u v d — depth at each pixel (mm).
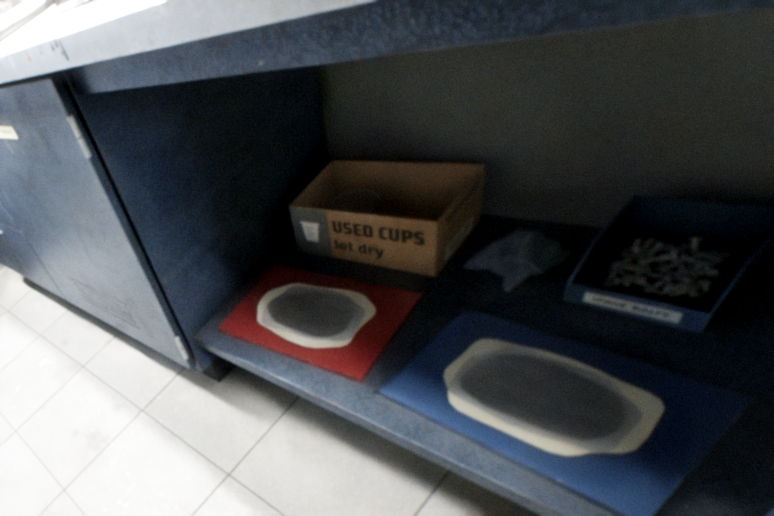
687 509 509
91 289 1235
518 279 771
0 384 1620
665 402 568
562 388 628
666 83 644
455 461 642
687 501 513
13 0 1229
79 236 1026
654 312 633
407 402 712
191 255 945
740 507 492
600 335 663
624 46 650
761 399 540
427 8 310
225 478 1009
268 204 1019
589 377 622
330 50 377
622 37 646
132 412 1254
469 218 852
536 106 768
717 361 582
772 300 598
